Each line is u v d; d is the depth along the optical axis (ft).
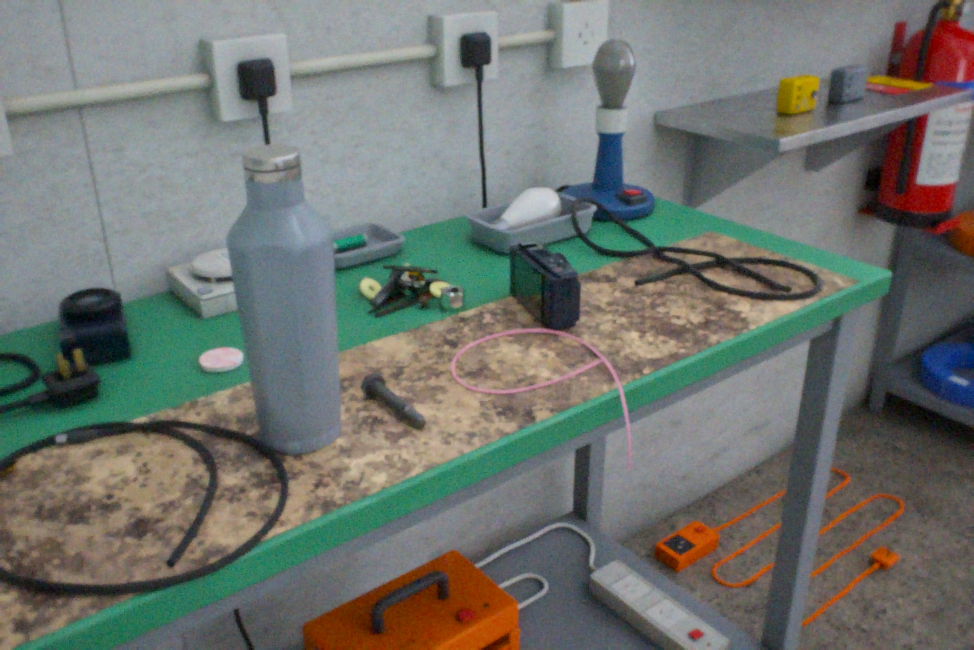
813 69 5.591
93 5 3.011
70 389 2.601
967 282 8.062
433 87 3.940
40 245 3.161
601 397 2.660
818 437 3.754
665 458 6.016
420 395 2.677
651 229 3.953
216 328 3.103
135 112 3.209
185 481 2.297
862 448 7.014
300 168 2.178
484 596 3.567
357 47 3.654
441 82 3.860
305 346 2.268
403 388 2.715
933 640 5.220
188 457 2.395
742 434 6.525
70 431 2.455
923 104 4.984
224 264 3.267
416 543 4.826
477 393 2.684
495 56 3.948
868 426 7.298
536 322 3.117
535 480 5.260
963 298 8.124
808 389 3.730
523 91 4.252
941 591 5.583
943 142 5.857
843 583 5.660
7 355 2.877
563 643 4.355
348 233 3.782
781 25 5.258
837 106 4.914
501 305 3.246
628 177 4.889
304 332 2.251
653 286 3.387
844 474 6.677
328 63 3.532
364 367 2.836
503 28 4.062
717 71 5.047
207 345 2.987
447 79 3.835
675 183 5.145
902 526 6.155
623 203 4.054
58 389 2.584
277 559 2.103
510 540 5.303
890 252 6.987
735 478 6.678
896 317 7.086
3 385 2.757
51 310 3.259
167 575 1.982
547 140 4.445
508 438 2.468
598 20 4.240
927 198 6.019
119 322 2.907
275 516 2.134
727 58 5.062
